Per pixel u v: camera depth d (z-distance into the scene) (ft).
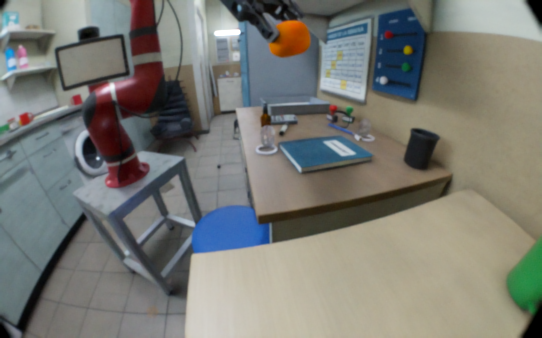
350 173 1.363
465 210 0.884
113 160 1.954
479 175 1.028
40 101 3.544
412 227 0.847
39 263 2.064
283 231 1.139
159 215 4.301
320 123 2.536
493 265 0.515
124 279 2.698
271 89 3.699
